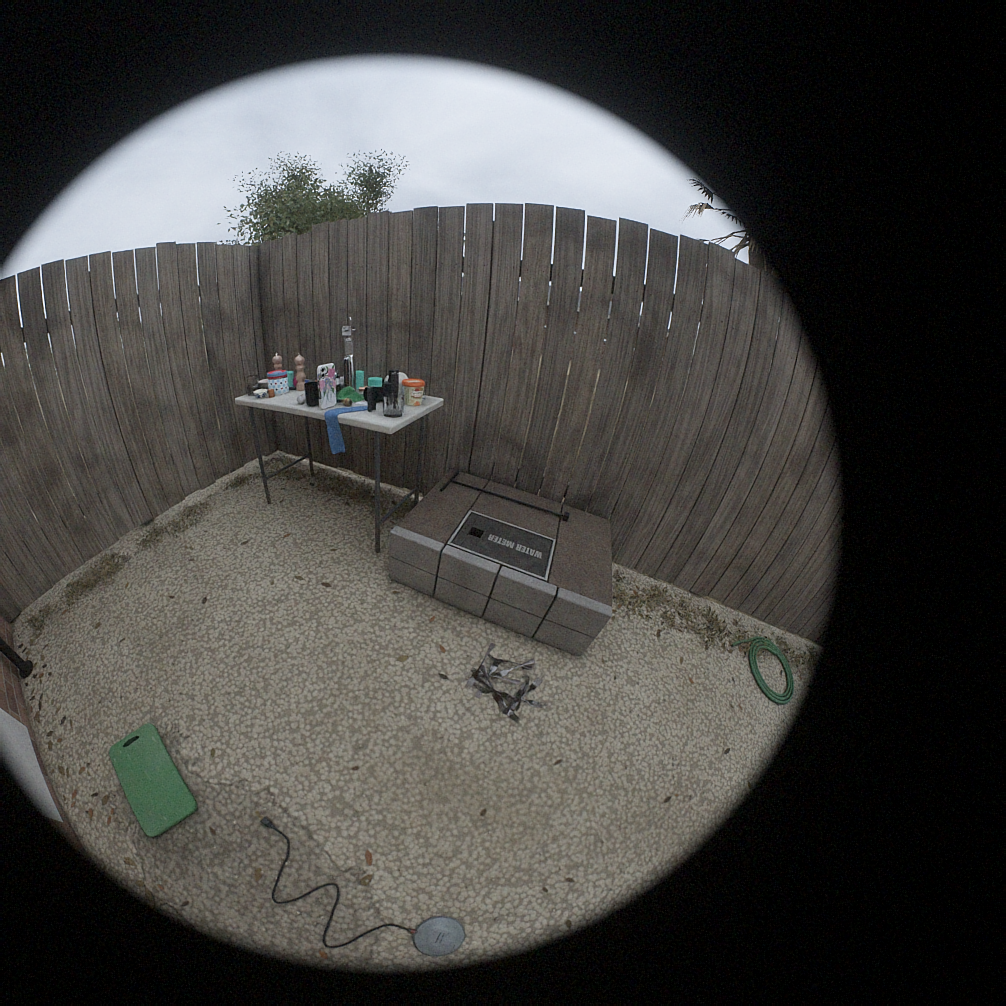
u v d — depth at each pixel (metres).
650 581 1.472
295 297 1.825
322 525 1.901
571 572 1.172
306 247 1.577
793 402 0.596
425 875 0.529
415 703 1.033
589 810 0.622
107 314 1.116
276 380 1.626
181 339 1.600
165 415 1.715
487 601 1.319
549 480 1.596
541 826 0.617
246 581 1.505
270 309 1.985
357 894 0.476
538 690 1.043
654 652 1.095
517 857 0.544
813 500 0.642
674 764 0.647
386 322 1.628
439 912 0.421
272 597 1.431
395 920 0.404
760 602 1.017
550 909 0.364
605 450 1.342
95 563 1.504
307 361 2.065
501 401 1.536
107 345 1.200
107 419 1.371
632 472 1.304
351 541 1.785
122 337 1.260
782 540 0.841
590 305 1.049
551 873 0.471
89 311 1.014
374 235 1.355
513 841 0.592
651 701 0.903
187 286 1.460
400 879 0.521
